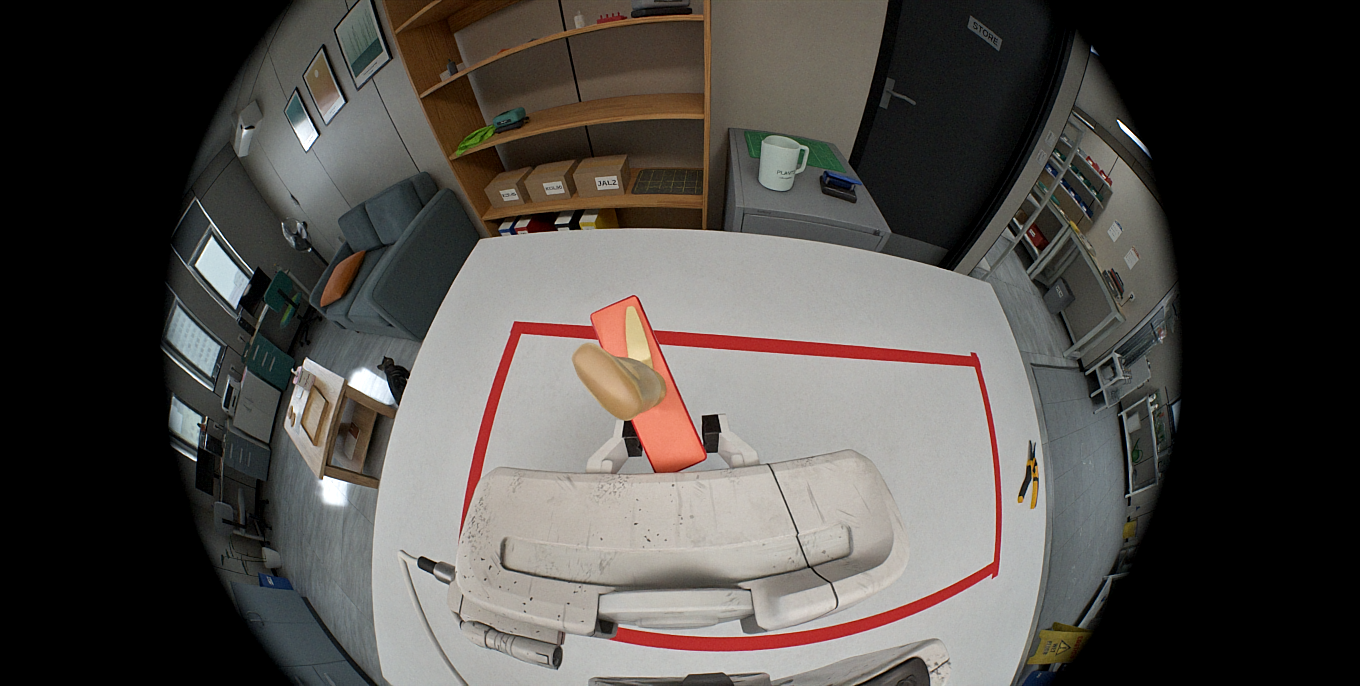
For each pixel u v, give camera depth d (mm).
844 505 96
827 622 258
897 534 73
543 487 115
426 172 1091
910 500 334
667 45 697
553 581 77
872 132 883
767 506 103
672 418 152
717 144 1068
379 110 684
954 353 456
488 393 473
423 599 260
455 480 390
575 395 467
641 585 80
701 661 247
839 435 407
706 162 854
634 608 63
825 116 845
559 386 476
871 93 680
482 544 85
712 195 1314
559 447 424
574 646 259
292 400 742
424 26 345
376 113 691
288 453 906
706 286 565
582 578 81
